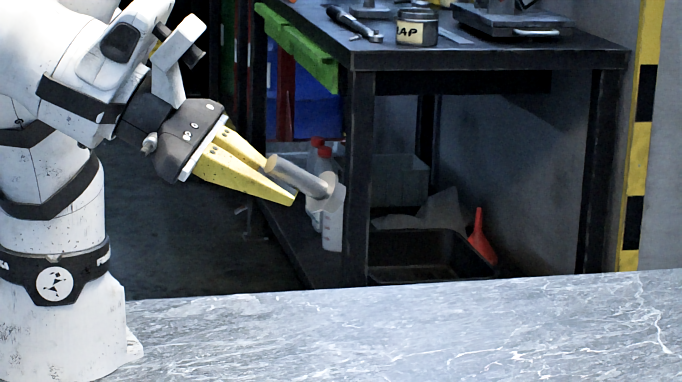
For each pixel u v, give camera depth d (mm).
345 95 2758
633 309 1530
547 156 3187
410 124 4411
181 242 3976
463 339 1420
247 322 1447
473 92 2826
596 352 1395
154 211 4293
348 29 2800
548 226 3194
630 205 2753
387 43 2625
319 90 4862
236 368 1321
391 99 4650
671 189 2770
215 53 5570
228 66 5797
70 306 1254
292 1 3212
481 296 1557
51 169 1204
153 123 905
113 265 3742
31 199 1215
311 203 958
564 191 3086
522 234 3376
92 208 1251
